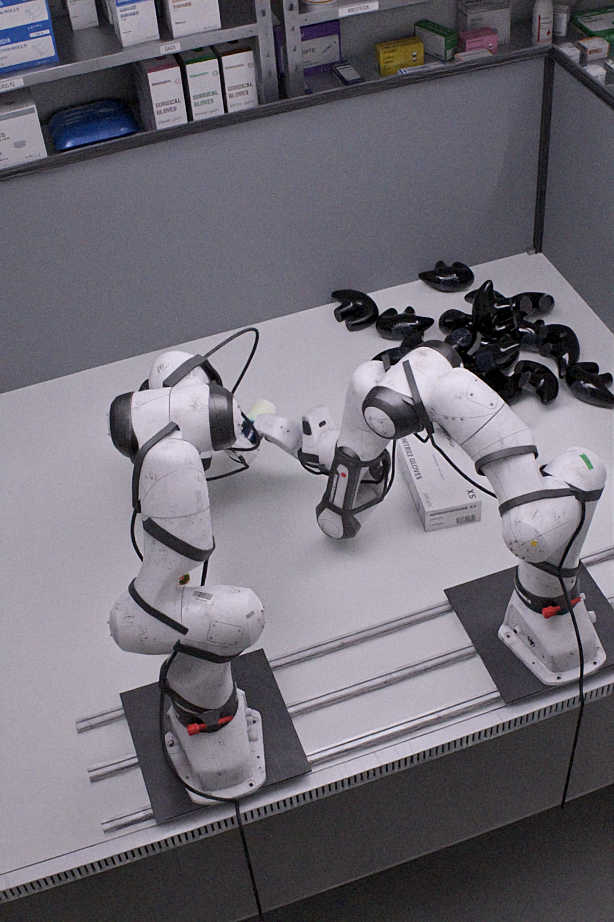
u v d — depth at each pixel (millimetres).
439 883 2816
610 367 2843
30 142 2628
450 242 3098
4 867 2024
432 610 2336
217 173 2732
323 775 2117
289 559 2486
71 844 2049
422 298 3091
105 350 2964
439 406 2020
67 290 2809
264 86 2690
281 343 3000
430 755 2167
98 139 2884
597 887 2771
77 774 2151
